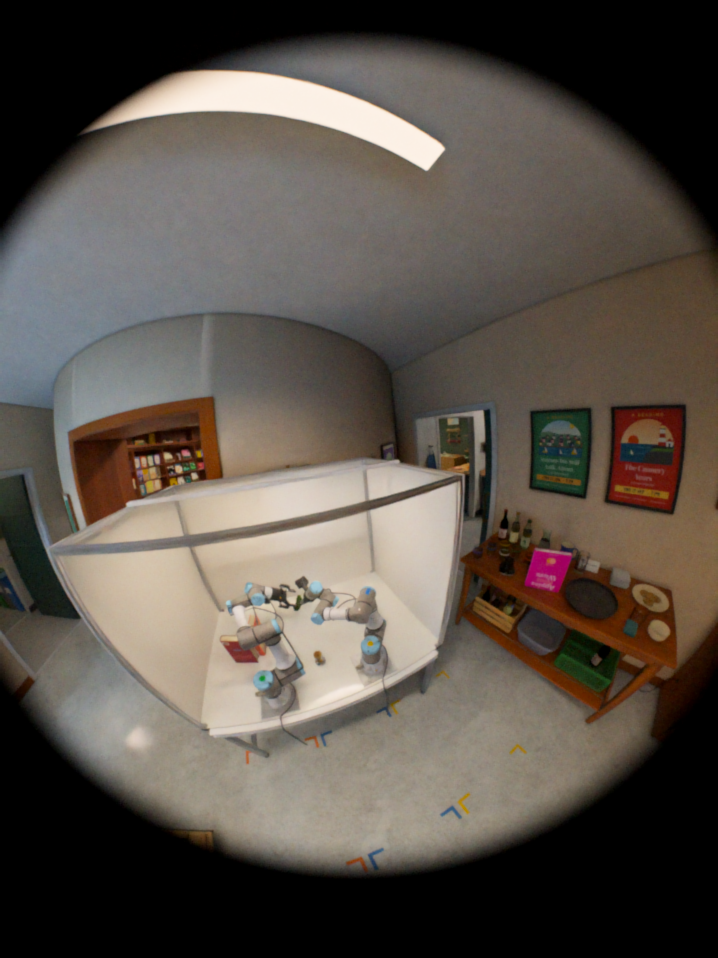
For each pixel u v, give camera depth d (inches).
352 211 17.17
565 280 22.44
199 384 35.96
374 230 21.16
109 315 18.32
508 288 32.19
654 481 15.54
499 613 41.49
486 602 46.57
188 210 9.73
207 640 25.48
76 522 25.05
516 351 46.05
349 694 19.61
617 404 23.02
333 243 23.60
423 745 16.43
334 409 59.84
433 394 85.31
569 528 36.46
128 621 10.62
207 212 11.40
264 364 44.27
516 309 40.32
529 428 47.63
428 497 30.19
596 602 18.51
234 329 38.63
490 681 28.46
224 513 38.25
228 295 30.98
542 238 15.03
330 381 58.37
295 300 39.22
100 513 29.50
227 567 38.49
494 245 20.66
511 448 54.49
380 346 74.57
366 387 73.41
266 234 18.91
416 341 70.41
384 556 47.99
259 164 7.42
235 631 31.57
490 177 8.31
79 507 24.89
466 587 49.91
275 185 10.94
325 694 19.57
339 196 14.33
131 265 12.41
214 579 36.95
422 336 65.76
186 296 26.06
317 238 21.99
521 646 31.69
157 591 18.68
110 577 10.98
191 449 179.65
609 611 14.80
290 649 28.99
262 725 12.50
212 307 32.90
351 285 36.40
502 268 26.13
